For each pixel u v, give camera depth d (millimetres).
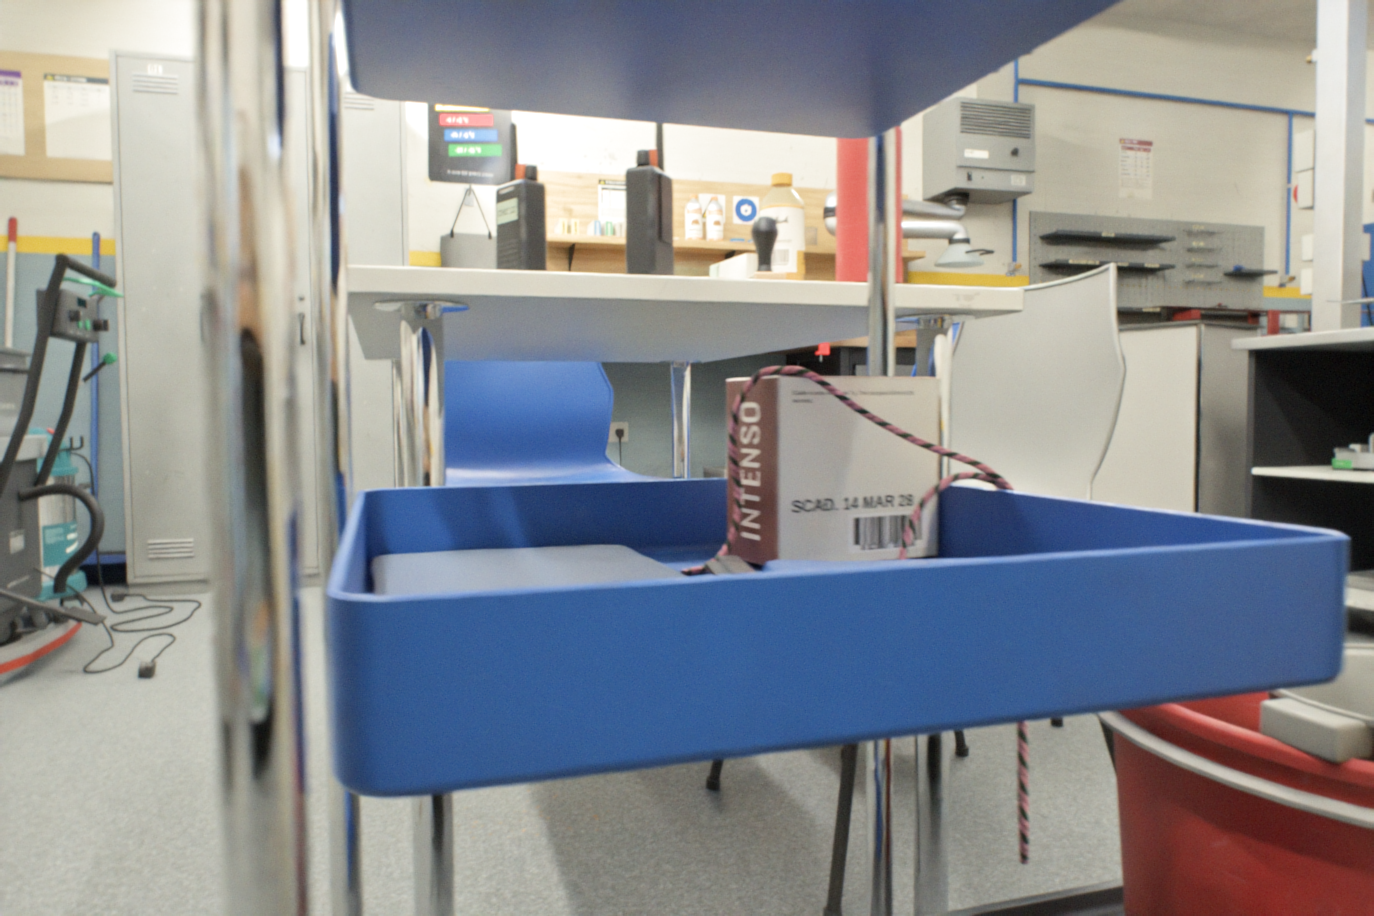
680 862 1289
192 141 3166
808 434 616
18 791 1547
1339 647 374
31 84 3422
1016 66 4600
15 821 1432
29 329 3466
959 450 1570
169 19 3554
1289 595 364
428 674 270
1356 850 539
